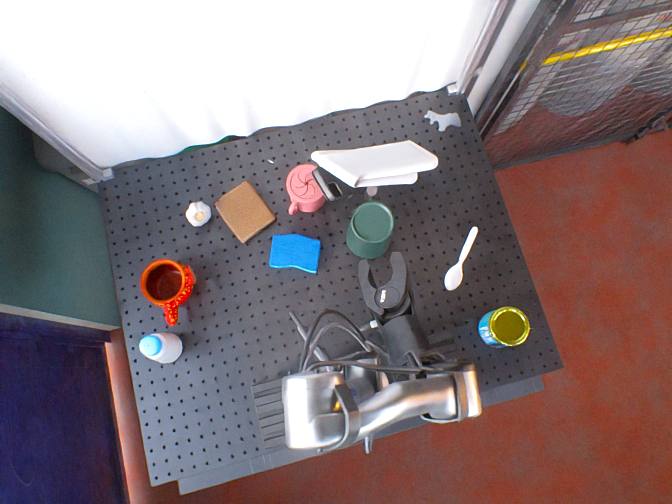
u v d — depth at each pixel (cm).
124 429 184.6
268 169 113.2
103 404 178.5
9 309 129.3
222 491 180.2
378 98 115.7
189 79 90.5
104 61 79.7
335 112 158.2
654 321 195.4
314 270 105.5
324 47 92.0
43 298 142.3
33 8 66.9
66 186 175.7
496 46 123.9
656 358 192.2
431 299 107.0
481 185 112.9
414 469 182.5
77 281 165.9
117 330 192.6
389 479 181.7
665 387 189.8
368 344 84.0
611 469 183.1
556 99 202.8
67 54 76.6
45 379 146.5
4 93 77.1
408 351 75.5
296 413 52.0
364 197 108.6
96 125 96.8
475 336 105.3
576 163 209.9
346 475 181.8
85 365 172.6
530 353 104.7
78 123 94.5
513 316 97.4
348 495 180.3
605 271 199.7
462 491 181.0
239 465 99.5
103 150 106.0
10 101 78.8
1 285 124.4
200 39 81.6
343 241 109.6
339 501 179.9
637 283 198.7
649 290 198.1
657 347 193.2
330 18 85.0
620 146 211.8
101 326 180.9
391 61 102.4
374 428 52.9
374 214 98.2
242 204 109.4
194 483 98.7
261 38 85.2
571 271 199.5
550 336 105.5
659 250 201.8
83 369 170.5
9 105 80.3
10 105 80.4
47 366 149.2
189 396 102.1
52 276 150.4
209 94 97.7
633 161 210.3
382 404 53.6
